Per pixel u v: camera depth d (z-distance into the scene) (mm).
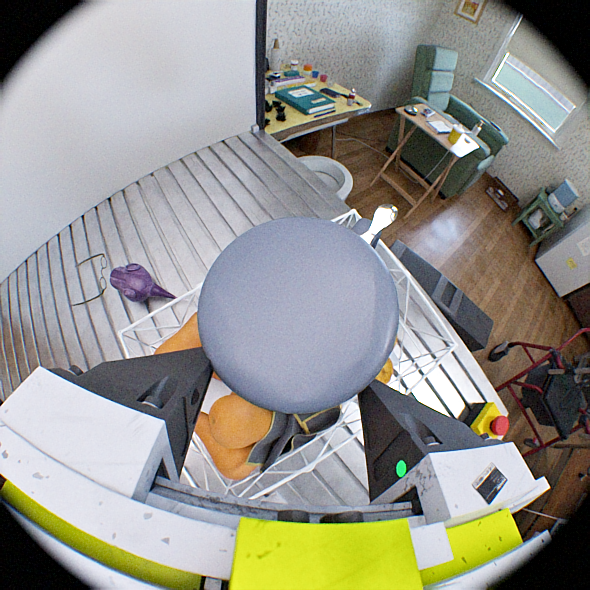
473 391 424
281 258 104
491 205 1928
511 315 1484
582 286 1354
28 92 199
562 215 1335
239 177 581
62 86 245
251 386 89
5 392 319
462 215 1803
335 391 86
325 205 565
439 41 1449
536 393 807
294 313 96
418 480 53
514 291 1570
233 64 445
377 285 97
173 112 471
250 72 490
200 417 302
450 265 1587
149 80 365
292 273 102
